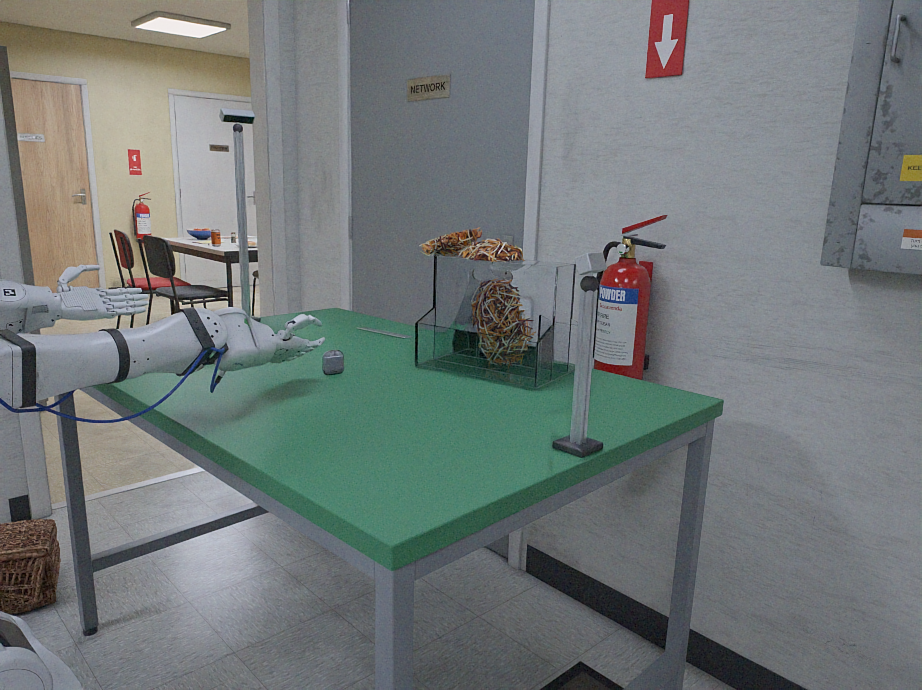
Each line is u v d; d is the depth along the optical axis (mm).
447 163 2298
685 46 1639
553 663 1856
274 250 2974
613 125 1812
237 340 1213
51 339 992
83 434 3386
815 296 1503
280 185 2935
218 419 1233
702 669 1842
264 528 2528
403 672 892
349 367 1601
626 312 1703
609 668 1843
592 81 1840
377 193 2600
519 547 2285
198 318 1160
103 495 2744
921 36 1214
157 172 7248
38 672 1160
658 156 1730
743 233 1600
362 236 2710
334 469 1034
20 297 1302
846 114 1320
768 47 1502
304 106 2879
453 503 935
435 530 870
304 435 1168
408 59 2367
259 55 2814
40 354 957
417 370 1592
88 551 1868
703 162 1646
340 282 2867
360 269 2752
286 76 2873
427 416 1280
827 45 1417
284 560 2319
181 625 1969
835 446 1517
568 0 1859
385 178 2552
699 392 1739
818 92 1442
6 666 1121
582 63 1855
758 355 1615
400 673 889
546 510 1059
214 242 5022
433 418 1270
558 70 1915
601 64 1813
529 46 1980
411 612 882
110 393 1434
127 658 1829
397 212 2528
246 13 5566
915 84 1230
